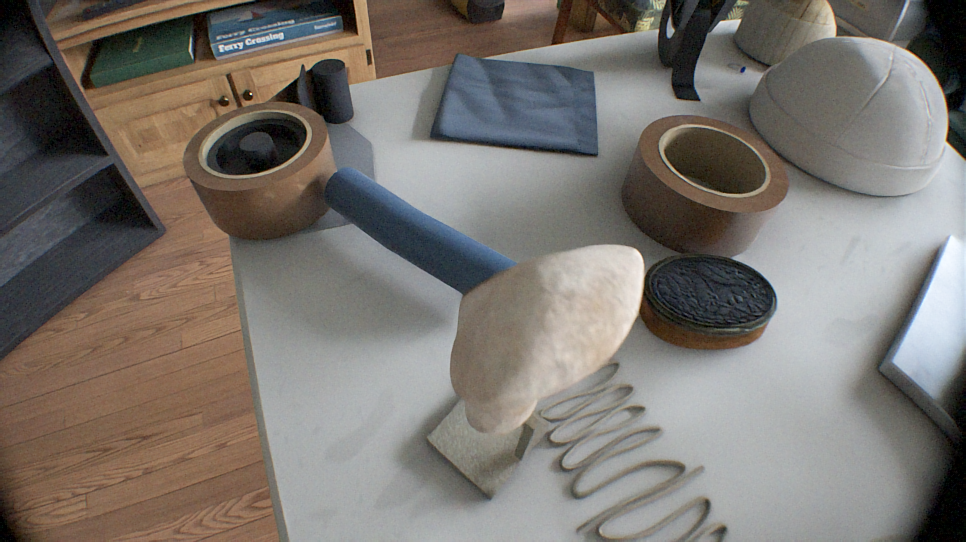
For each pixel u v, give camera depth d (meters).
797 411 0.251
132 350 1.072
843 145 0.356
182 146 1.387
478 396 0.111
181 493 0.873
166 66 1.258
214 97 1.321
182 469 0.903
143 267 1.235
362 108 0.432
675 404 0.254
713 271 0.286
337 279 0.305
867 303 0.300
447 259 0.268
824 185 0.379
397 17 2.251
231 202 0.292
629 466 0.233
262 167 0.319
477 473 0.225
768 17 0.486
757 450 0.237
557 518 0.217
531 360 0.108
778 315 0.293
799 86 0.375
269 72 1.339
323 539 0.209
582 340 0.111
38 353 1.052
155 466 0.903
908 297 0.303
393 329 0.282
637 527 0.214
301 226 0.325
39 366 1.029
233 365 1.058
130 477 0.884
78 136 1.124
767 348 0.277
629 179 0.342
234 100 1.355
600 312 0.116
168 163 1.406
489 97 0.439
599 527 0.213
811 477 0.227
